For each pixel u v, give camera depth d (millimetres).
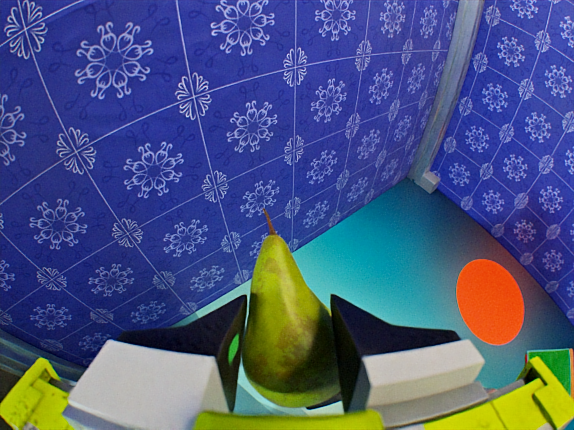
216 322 93
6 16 60
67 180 171
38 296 205
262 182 332
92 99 148
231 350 86
